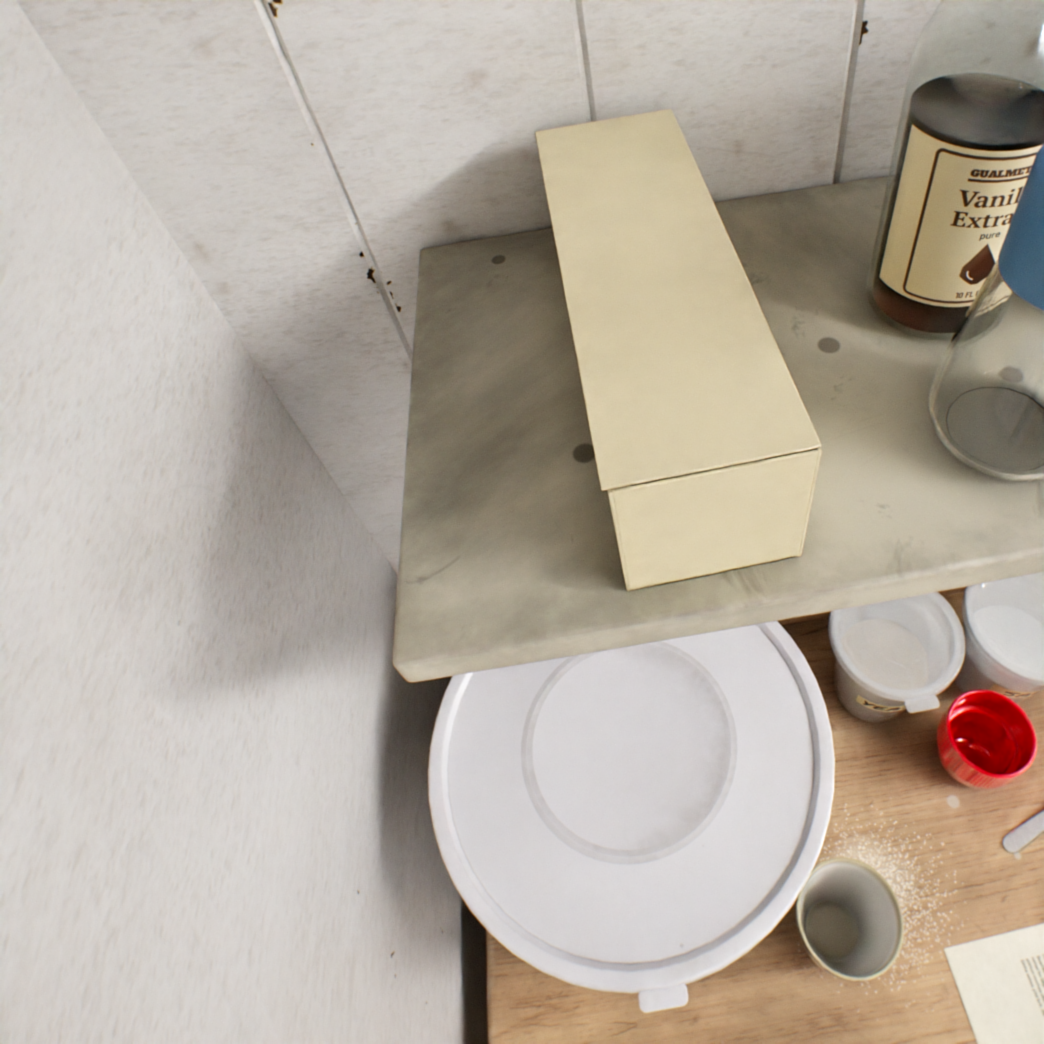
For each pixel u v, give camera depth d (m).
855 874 0.619
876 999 0.630
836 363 0.346
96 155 0.353
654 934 0.457
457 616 0.280
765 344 0.262
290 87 0.358
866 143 0.424
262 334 0.469
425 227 0.427
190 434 0.396
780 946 0.661
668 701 0.551
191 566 0.377
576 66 0.369
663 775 0.518
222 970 0.344
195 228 0.407
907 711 0.784
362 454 0.570
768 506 0.251
